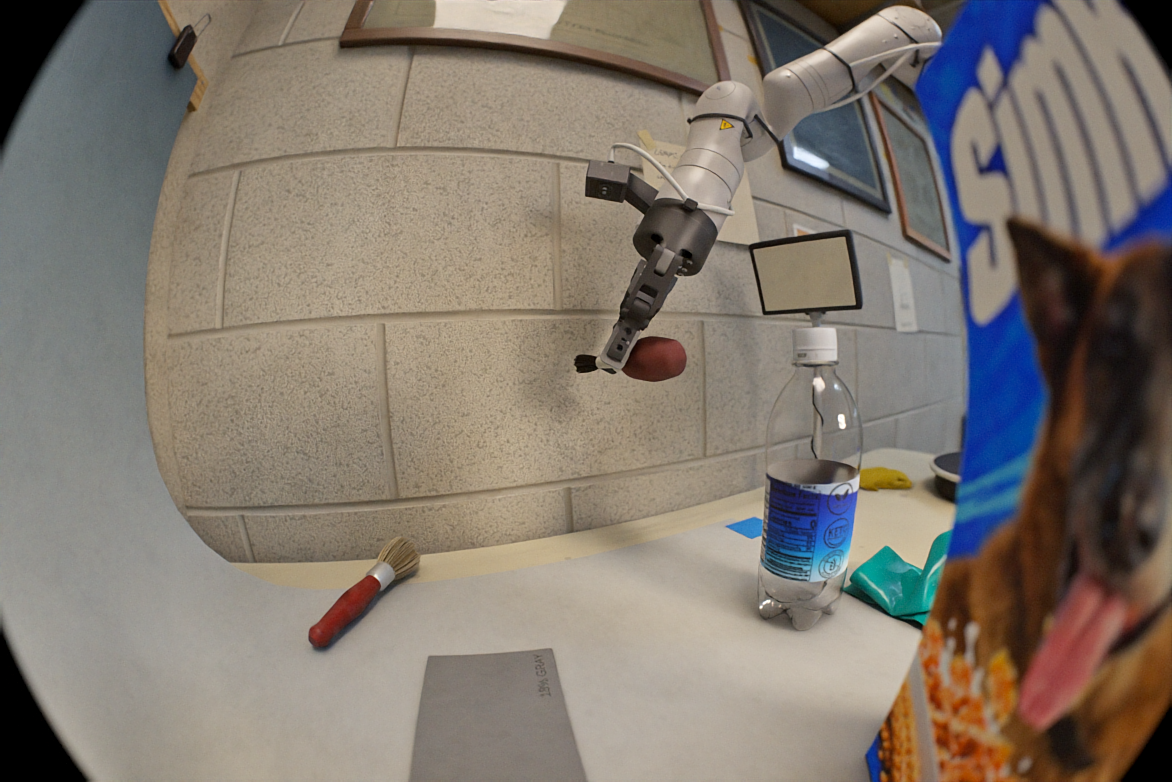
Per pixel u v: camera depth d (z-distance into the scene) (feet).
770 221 1.998
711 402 1.863
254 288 1.069
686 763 0.471
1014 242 0.225
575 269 1.569
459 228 1.377
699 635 0.853
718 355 1.868
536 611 0.992
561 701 0.639
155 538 0.582
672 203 1.165
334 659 0.674
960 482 0.346
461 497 1.437
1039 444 0.210
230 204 0.986
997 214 0.242
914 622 0.700
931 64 0.256
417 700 0.606
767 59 1.947
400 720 0.538
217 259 0.985
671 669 0.738
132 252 0.568
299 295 1.150
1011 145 0.186
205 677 0.405
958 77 0.220
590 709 0.627
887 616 0.761
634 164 1.652
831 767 0.386
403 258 1.302
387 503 1.324
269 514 1.119
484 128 1.378
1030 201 0.186
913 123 3.071
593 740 0.542
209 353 1.001
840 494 0.759
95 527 0.349
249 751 0.306
